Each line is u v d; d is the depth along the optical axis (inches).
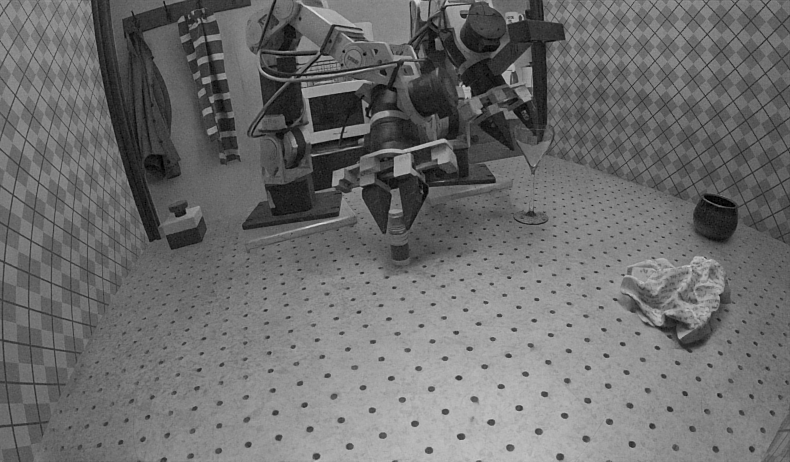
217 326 14.01
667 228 17.12
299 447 8.50
